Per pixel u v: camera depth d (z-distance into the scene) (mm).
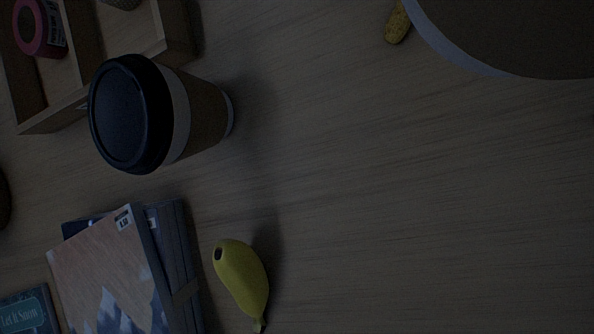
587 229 188
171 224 289
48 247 399
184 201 305
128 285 279
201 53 279
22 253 423
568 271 194
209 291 306
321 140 246
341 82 235
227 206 287
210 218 295
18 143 399
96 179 350
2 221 418
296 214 261
